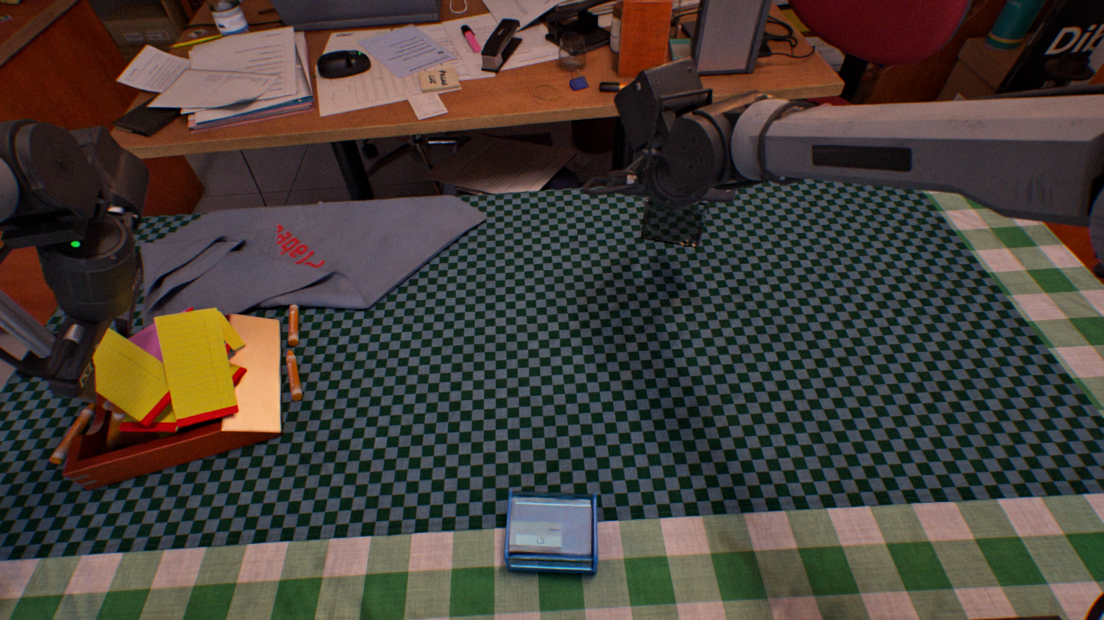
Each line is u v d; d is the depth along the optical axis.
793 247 0.757
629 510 0.540
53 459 0.595
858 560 0.503
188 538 0.545
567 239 0.790
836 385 0.617
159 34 2.823
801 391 0.615
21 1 1.539
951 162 0.267
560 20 1.228
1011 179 0.247
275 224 0.840
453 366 0.659
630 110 0.492
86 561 0.537
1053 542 0.505
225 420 0.583
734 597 0.489
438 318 0.708
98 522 0.560
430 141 2.044
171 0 2.718
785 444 0.576
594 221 0.812
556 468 0.571
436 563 0.519
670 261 0.752
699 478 0.557
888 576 0.494
